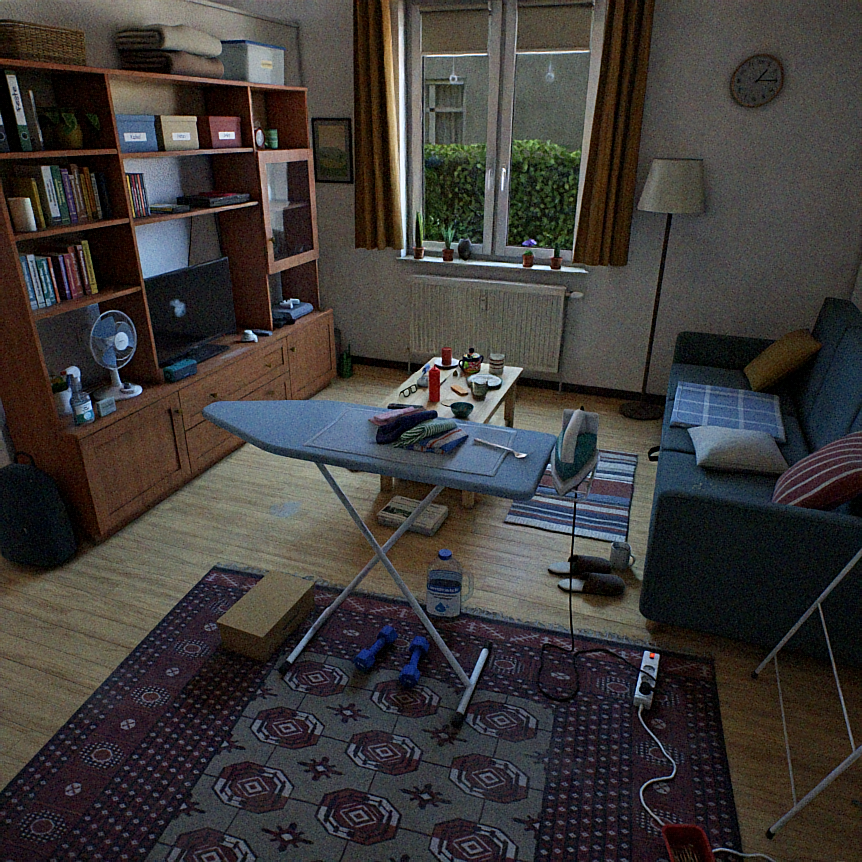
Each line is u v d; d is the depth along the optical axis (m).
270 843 1.737
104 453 2.866
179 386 3.237
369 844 1.736
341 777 1.913
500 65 4.178
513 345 4.632
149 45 3.001
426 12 4.175
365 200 4.492
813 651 2.258
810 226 3.820
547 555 2.917
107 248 3.029
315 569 2.816
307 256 4.319
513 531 3.088
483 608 2.595
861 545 2.060
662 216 4.071
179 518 3.173
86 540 3.002
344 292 5.043
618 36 3.628
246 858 1.701
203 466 3.584
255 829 1.771
